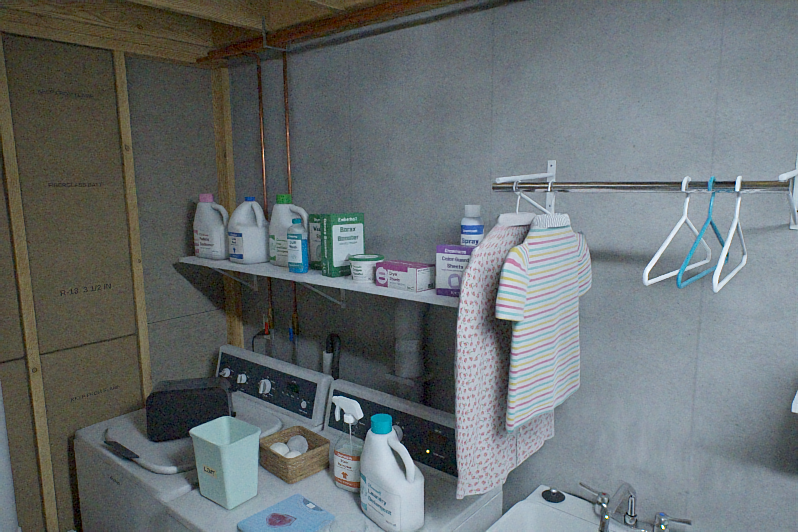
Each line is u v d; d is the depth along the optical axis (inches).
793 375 51.88
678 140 55.48
